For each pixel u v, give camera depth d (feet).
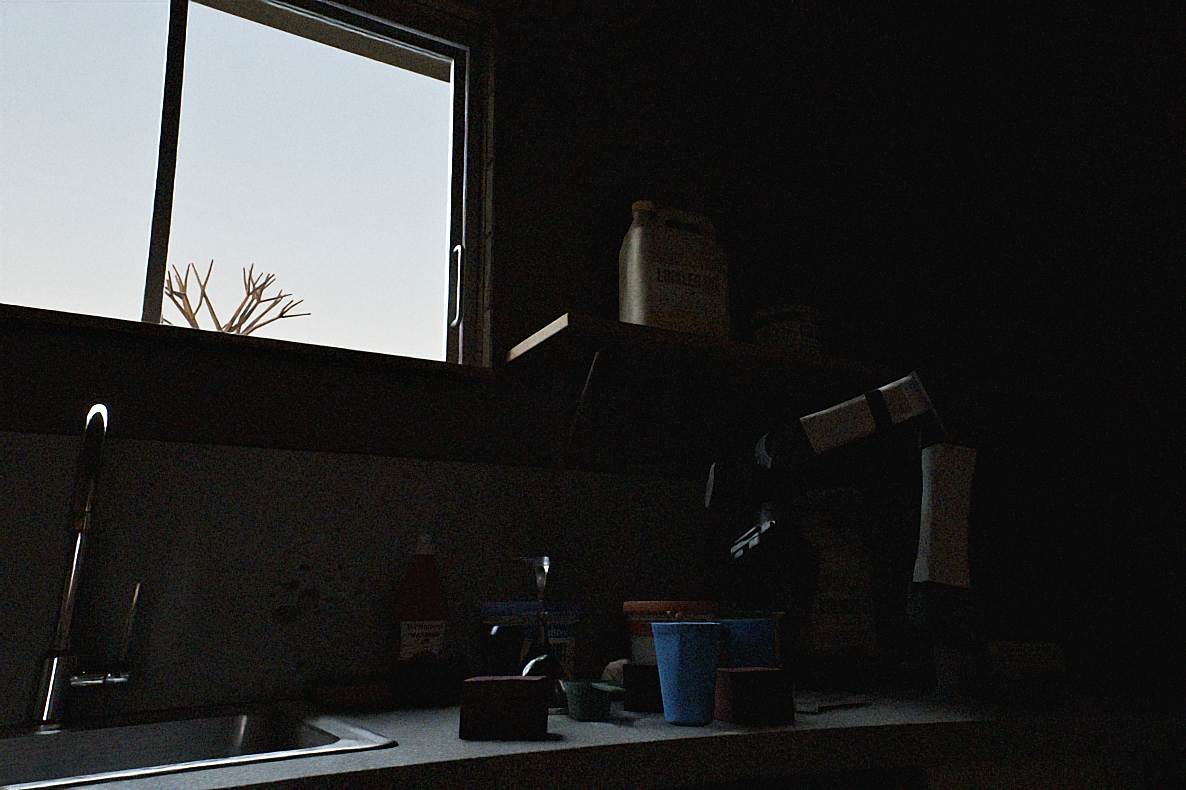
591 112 5.659
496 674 3.147
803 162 6.499
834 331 6.295
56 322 3.897
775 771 2.866
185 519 4.048
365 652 4.290
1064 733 3.524
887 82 7.131
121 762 3.435
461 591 4.573
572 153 5.522
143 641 3.883
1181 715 3.865
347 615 4.285
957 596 3.958
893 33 7.292
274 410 4.335
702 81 6.180
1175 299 5.766
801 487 5.850
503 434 4.885
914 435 6.486
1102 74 6.379
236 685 4.009
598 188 5.559
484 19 5.481
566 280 5.303
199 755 3.550
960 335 6.925
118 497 3.948
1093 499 6.052
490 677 2.877
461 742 2.686
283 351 4.308
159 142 4.618
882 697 4.070
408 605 4.158
